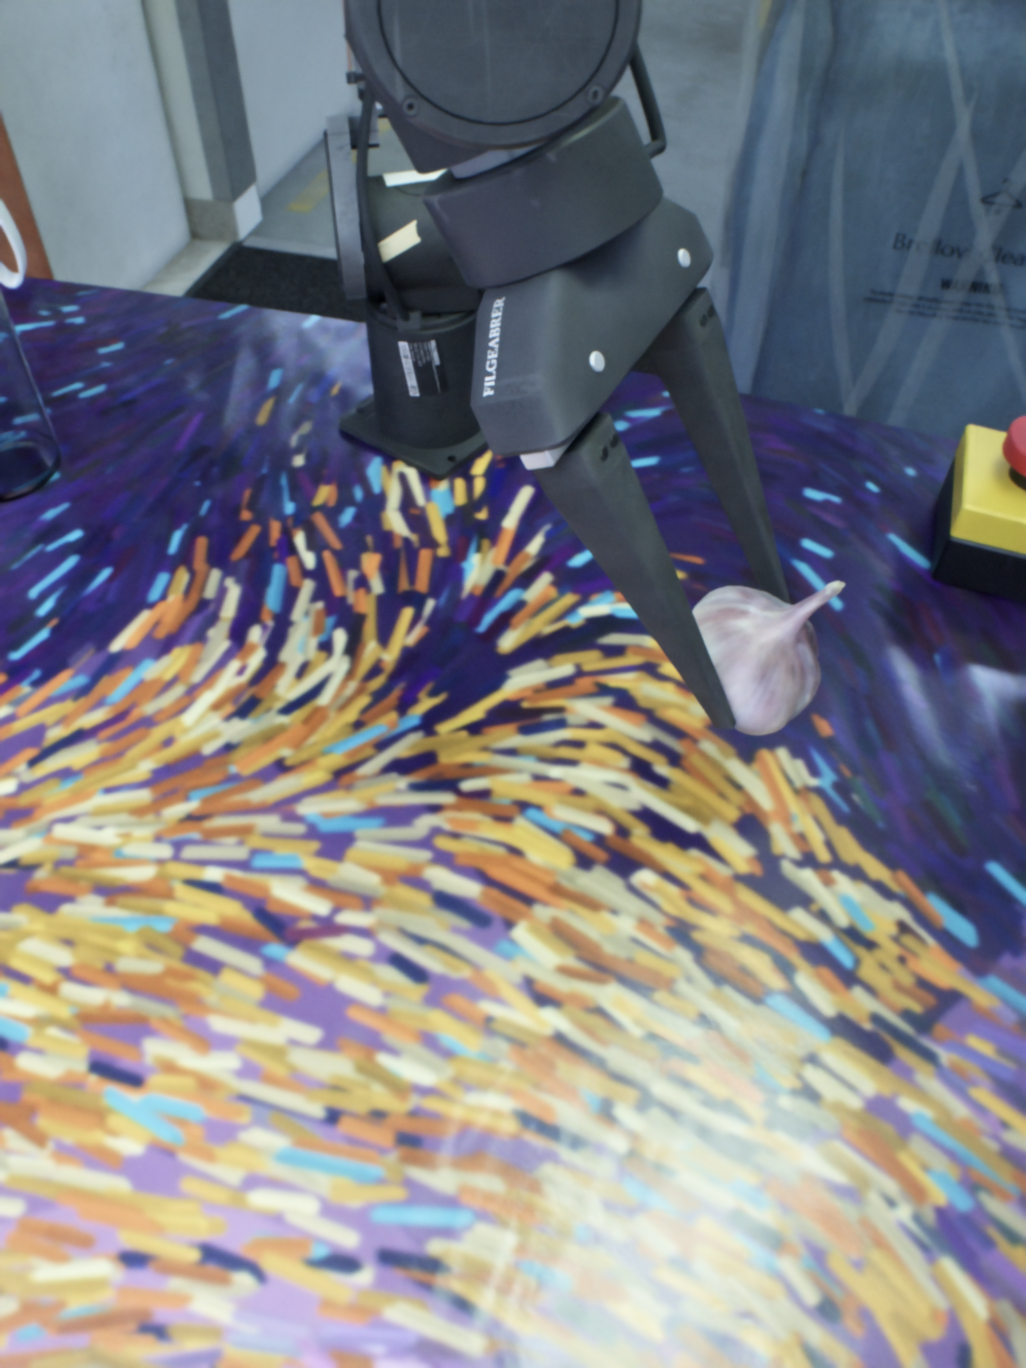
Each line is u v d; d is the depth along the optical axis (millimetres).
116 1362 337
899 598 536
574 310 288
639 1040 405
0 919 438
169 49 1946
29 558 563
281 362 660
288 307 2108
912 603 534
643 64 333
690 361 355
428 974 423
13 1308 347
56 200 1838
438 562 554
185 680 512
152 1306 349
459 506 579
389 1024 411
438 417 581
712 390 360
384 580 547
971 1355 333
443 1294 352
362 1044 406
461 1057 403
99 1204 370
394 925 436
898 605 533
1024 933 426
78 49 1754
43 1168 377
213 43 1934
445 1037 407
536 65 206
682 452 603
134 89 1935
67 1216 367
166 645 525
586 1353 339
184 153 2134
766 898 440
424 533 567
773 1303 347
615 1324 345
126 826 464
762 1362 336
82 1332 343
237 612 537
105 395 646
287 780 477
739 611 385
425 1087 396
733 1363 336
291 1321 347
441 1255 360
